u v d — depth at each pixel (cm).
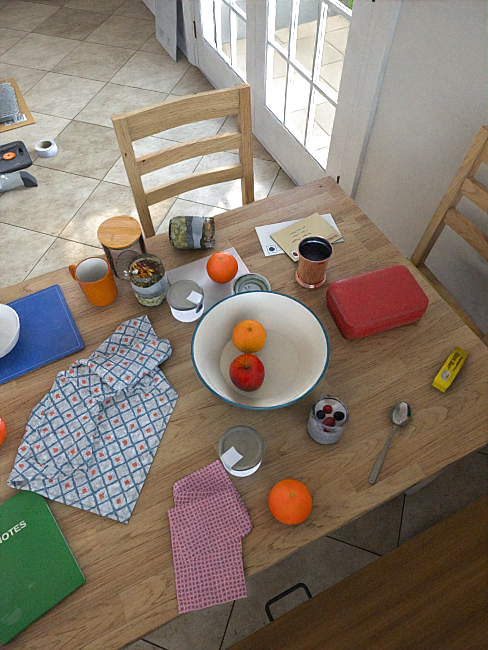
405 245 183.5
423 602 102.9
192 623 139.7
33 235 231.7
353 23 163.7
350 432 94.0
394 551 108.7
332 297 105.0
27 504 85.7
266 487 88.1
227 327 105.2
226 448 85.4
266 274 117.6
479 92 127.8
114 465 90.4
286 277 117.0
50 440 92.6
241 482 88.7
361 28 161.0
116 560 81.4
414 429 94.3
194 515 84.0
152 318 110.3
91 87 307.8
